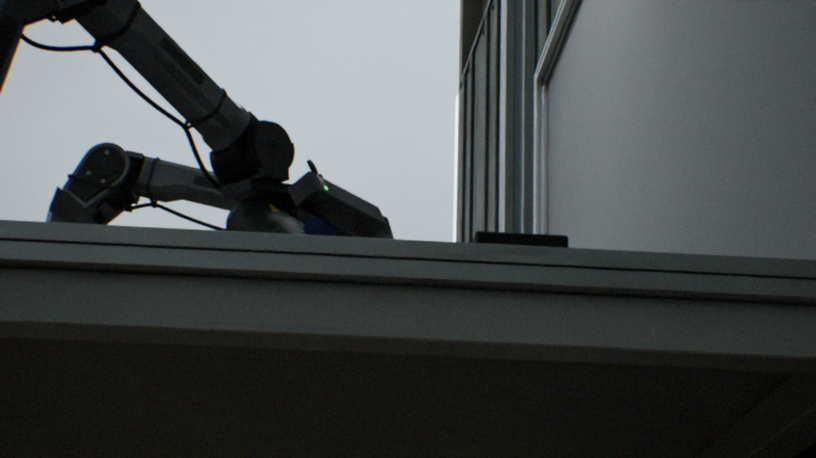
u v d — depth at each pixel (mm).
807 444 1367
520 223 1165
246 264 1105
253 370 1342
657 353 1124
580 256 1123
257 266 1105
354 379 1361
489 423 1496
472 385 1370
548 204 2877
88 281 1104
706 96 1818
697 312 1130
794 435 1339
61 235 1100
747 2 1674
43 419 1521
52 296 1099
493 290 1124
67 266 1101
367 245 1114
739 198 1665
